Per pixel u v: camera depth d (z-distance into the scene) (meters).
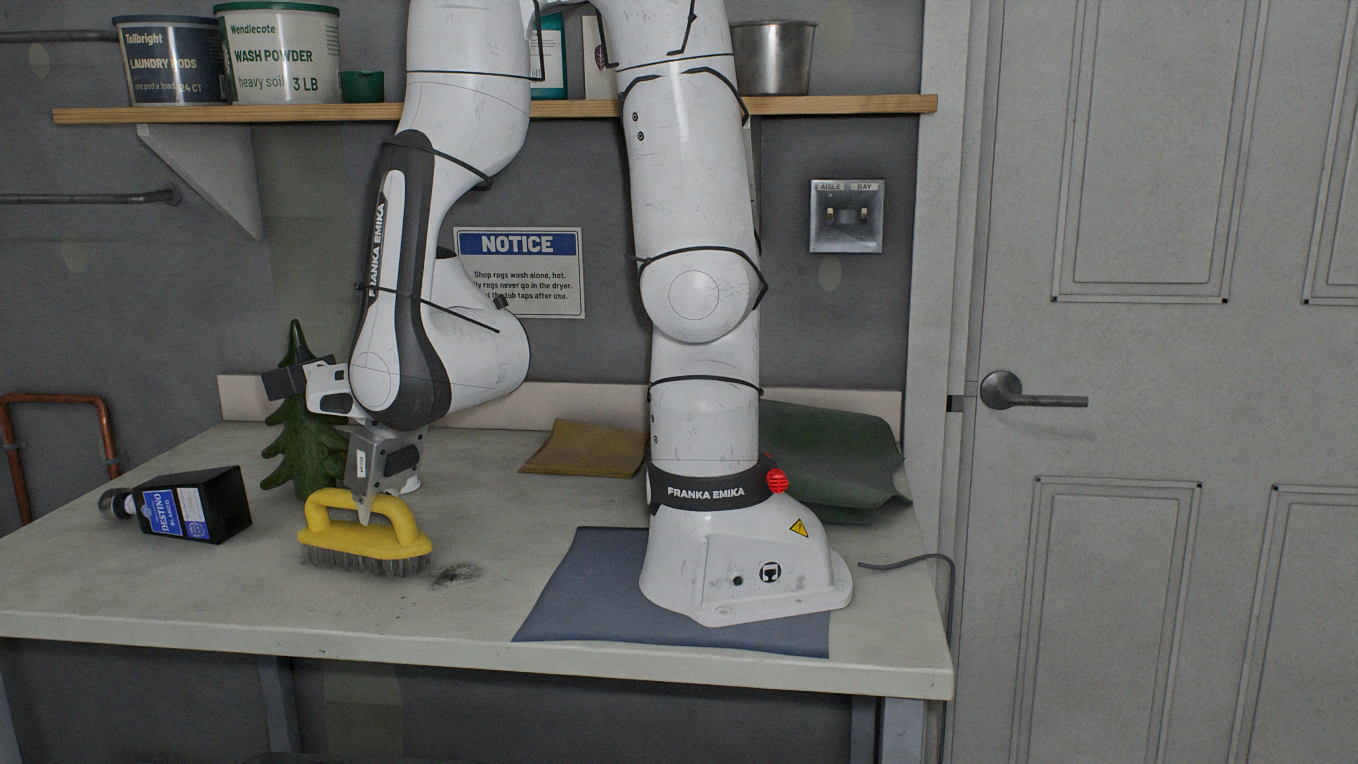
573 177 1.397
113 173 1.495
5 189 1.528
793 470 1.156
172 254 1.518
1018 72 1.347
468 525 1.156
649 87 0.829
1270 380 1.411
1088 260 1.397
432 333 0.822
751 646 0.884
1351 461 1.426
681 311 0.803
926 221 1.329
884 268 1.370
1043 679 1.584
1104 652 1.556
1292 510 1.453
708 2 0.823
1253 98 1.311
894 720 0.897
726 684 0.878
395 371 0.803
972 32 1.268
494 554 1.079
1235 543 1.483
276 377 1.014
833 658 0.865
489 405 1.495
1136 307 1.410
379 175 0.811
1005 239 1.410
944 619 1.498
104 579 1.034
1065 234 1.396
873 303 1.386
